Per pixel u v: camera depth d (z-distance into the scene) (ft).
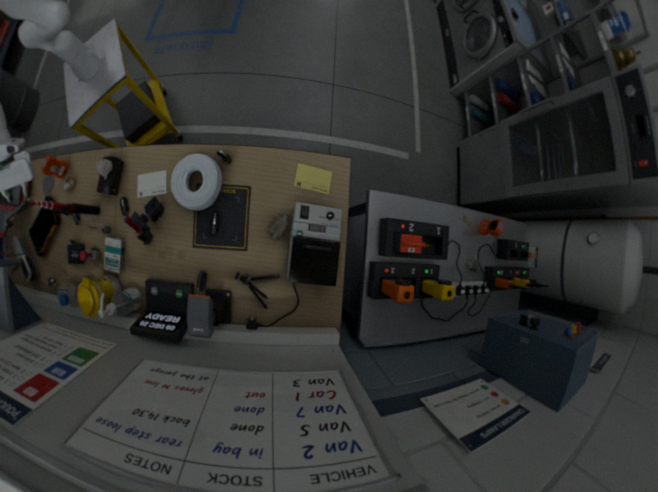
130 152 2.080
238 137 4.959
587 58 2.305
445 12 5.495
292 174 2.500
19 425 0.388
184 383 1.409
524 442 0.939
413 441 1.228
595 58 2.070
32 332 1.098
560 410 1.062
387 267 2.610
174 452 0.816
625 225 1.713
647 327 1.489
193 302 1.692
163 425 0.964
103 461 0.556
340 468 0.918
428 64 5.904
